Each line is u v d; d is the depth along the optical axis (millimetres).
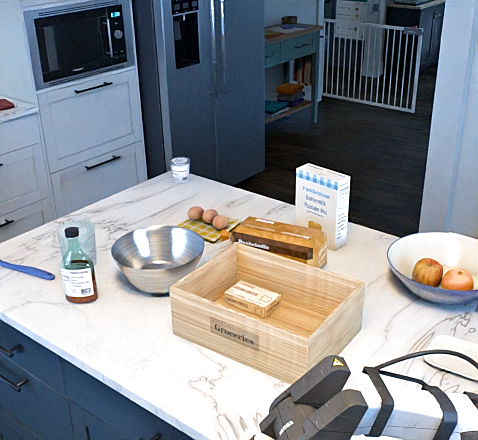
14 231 3383
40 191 3432
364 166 4895
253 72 4226
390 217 4116
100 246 1918
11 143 3219
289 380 1355
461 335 1499
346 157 5070
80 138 3552
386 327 1532
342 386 789
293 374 1341
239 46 4046
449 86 3178
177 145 3851
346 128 5697
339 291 1511
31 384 1734
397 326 1535
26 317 1599
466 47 3057
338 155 5112
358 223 4050
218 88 3997
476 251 1717
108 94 3621
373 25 5851
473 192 3386
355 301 1446
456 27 3053
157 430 1396
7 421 1948
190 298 1438
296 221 1933
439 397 807
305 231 1727
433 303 1618
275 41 5033
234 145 4280
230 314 1382
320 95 6442
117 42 3559
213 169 4177
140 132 3878
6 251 1903
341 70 7578
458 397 832
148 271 1571
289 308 1595
